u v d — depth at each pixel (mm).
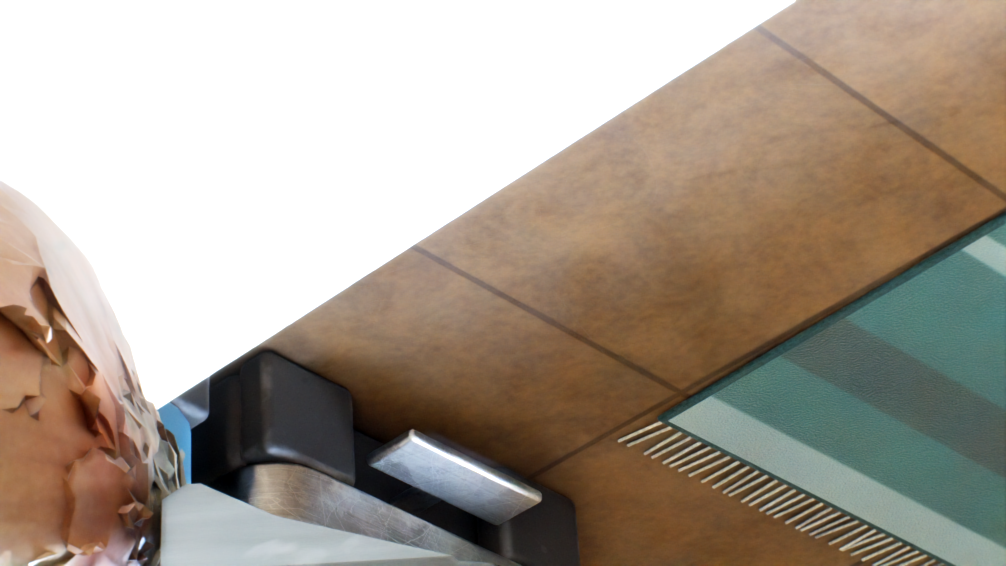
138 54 361
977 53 1808
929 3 1765
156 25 356
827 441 2165
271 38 360
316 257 398
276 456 1984
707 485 2215
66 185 382
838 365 2081
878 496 2236
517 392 2091
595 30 363
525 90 372
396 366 2054
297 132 376
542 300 1998
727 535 2280
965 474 2218
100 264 396
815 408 2126
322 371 2053
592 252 1955
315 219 391
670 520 2255
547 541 2163
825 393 2110
